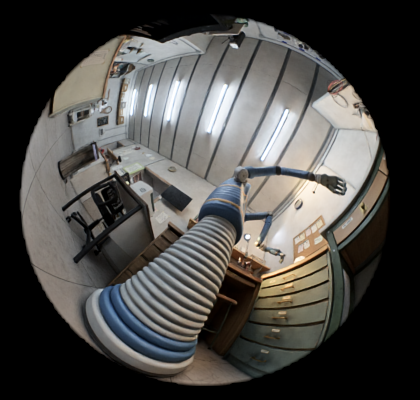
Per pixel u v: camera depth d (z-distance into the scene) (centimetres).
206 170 269.9
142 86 195.4
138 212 73.3
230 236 61.3
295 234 122.0
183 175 272.8
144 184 89.4
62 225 27.0
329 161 86.8
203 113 192.2
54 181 25.7
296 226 129.7
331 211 66.2
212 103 170.0
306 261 43.1
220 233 58.2
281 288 45.4
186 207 202.6
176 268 37.8
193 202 217.0
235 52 63.0
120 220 58.7
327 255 28.7
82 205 117.9
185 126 230.2
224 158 229.5
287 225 157.6
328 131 75.3
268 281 67.0
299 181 164.2
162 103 215.4
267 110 129.8
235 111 161.0
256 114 145.4
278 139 150.1
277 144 156.2
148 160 279.2
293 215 154.0
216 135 209.2
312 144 113.1
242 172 91.3
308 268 38.2
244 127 171.9
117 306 15.4
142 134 318.2
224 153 223.3
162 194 193.4
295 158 148.2
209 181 282.8
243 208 78.3
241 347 19.4
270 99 113.8
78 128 126.8
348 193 41.8
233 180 101.4
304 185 155.2
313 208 105.6
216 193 82.6
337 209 56.4
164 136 277.1
